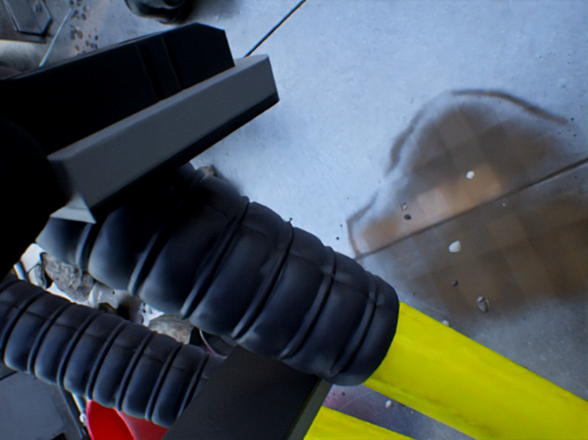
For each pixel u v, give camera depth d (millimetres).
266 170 382
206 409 80
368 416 381
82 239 61
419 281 323
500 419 77
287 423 73
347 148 332
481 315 302
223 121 53
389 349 72
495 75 263
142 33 432
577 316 268
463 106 278
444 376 74
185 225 63
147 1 353
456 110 280
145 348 122
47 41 533
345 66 317
